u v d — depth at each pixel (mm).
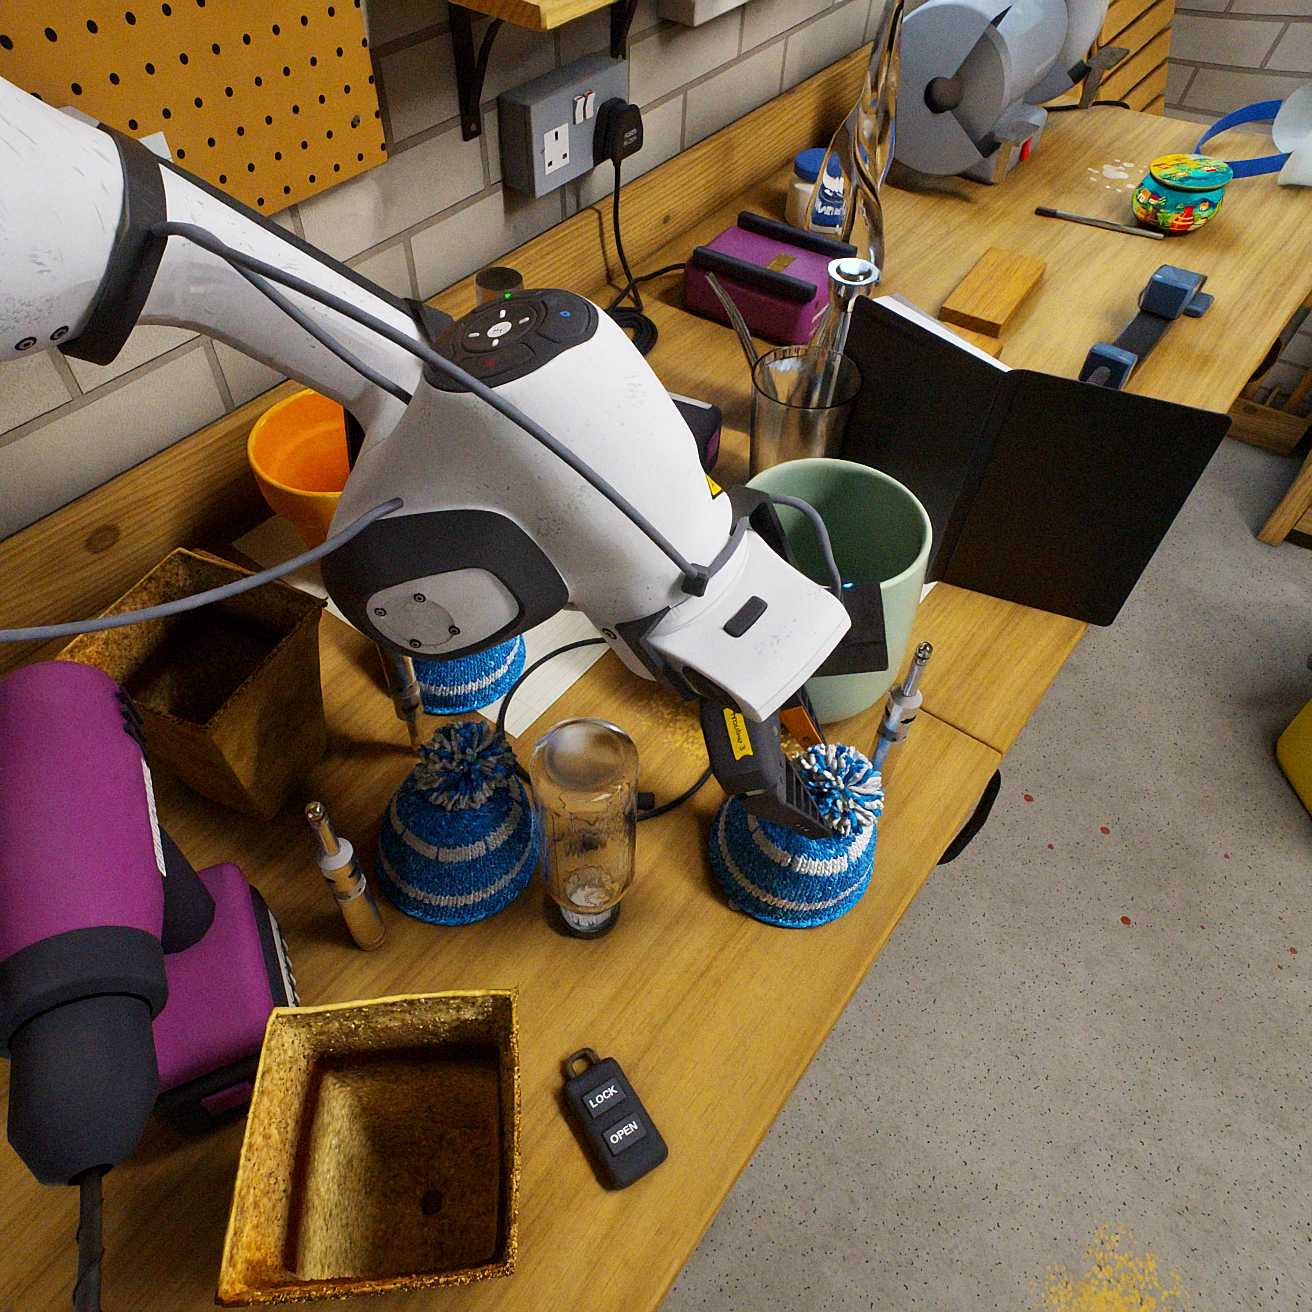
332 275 456
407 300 488
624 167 1126
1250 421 2378
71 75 622
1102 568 773
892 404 773
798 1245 1299
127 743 421
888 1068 1445
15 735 400
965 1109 1411
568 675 769
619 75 980
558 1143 552
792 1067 580
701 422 872
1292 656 1974
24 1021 338
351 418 525
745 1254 1291
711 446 875
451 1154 545
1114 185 1327
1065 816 1727
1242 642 1996
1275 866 1671
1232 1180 1367
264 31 699
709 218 1257
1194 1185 1360
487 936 630
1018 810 1733
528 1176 541
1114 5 1847
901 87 1224
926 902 1616
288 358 472
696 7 1018
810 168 1184
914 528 669
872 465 820
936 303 1133
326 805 691
